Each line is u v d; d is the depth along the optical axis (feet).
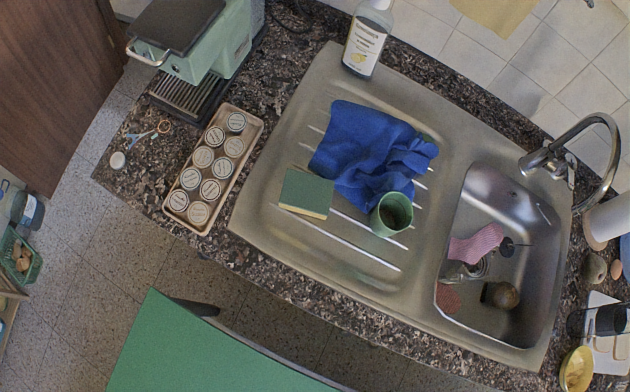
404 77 2.673
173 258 4.827
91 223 4.785
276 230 2.196
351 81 2.597
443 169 2.480
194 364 2.009
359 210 2.315
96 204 4.893
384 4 1.958
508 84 2.450
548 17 1.773
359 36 2.254
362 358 4.703
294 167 2.355
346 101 2.417
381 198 2.042
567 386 1.964
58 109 4.285
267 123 2.409
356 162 2.281
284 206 2.191
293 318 4.786
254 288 4.855
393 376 4.654
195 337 2.069
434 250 2.254
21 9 2.763
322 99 2.551
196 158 2.166
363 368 4.655
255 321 4.705
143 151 2.232
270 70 2.554
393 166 2.336
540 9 1.766
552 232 2.543
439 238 2.286
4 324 3.628
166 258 4.812
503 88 2.514
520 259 2.836
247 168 2.288
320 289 2.099
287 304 4.840
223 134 2.241
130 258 4.724
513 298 2.501
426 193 2.416
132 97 5.563
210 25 1.786
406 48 2.642
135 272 4.671
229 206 2.193
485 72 2.489
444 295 2.652
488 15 1.804
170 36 1.673
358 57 2.428
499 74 2.424
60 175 4.864
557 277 2.300
